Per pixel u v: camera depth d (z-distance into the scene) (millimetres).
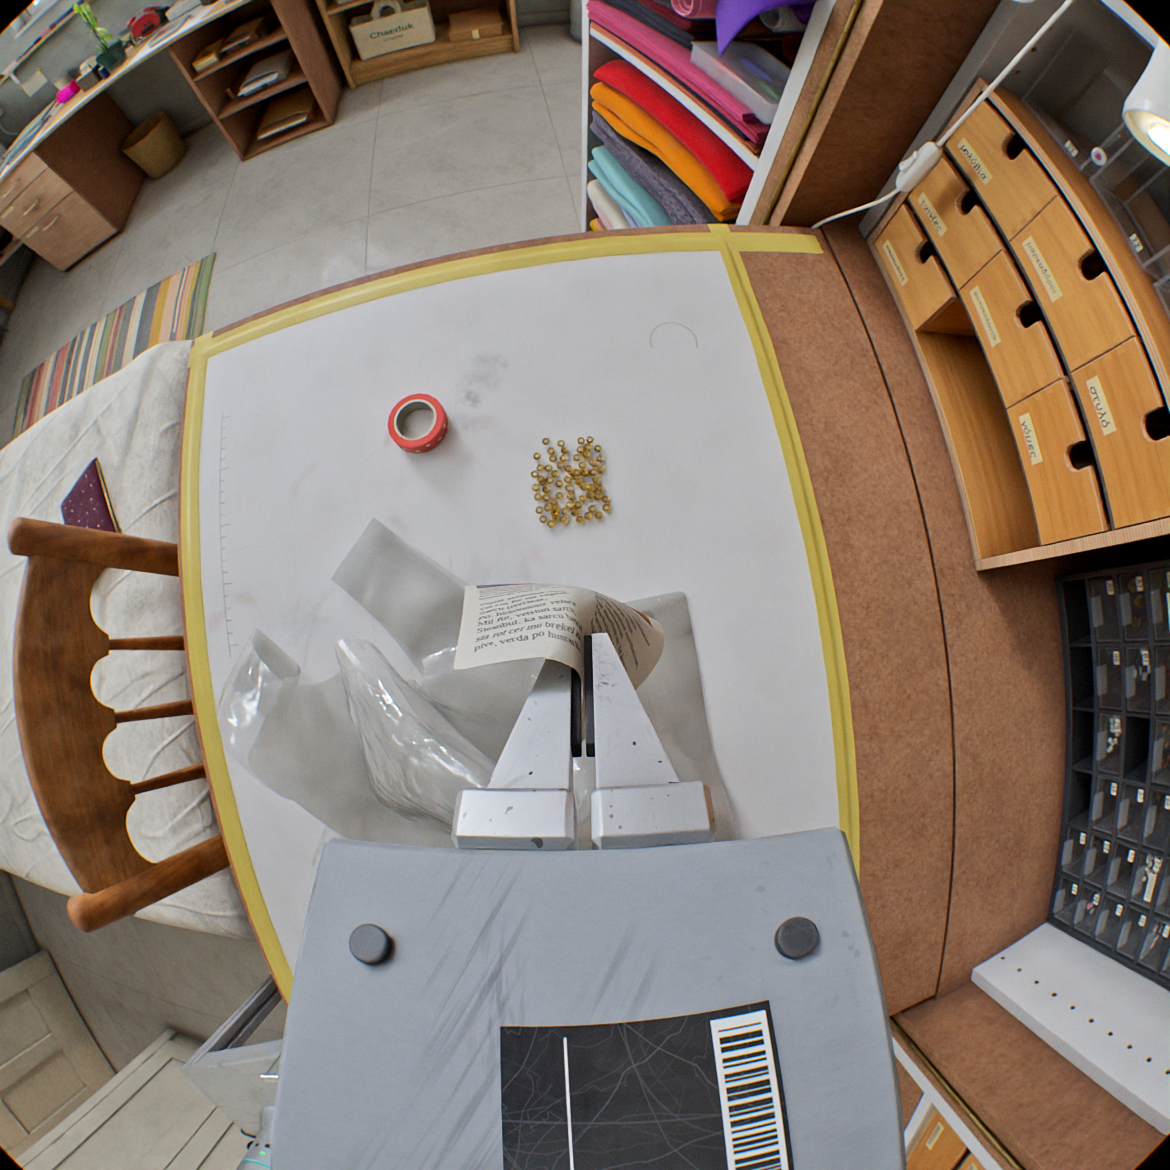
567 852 71
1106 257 150
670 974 55
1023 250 219
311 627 369
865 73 206
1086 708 332
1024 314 301
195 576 372
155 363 679
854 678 367
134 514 654
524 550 373
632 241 396
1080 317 194
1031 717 363
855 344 389
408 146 1256
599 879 66
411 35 1144
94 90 531
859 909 58
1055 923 324
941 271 318
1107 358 183
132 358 1200
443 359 385
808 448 381
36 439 672
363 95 1293
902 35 158
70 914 223
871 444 382
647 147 517
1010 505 369
